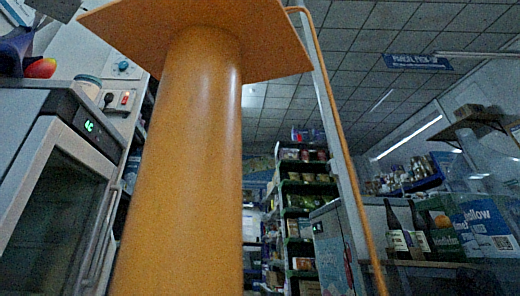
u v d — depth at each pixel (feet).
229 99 1.193
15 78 2.231
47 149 1.930
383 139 23.367
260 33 1.473
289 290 10.081
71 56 4.473
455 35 12.785
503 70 13.212
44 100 2.109
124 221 4.779
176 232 0.809
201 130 1.035
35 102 2.089
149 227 0.832
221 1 1.301
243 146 26.674
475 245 3.178
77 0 2.673
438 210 4.983
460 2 11.182
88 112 2.512
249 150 27.578
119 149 3.239
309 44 8.010
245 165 27.100
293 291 10.090
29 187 1.765
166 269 0.751
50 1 2.577
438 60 12.269
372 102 18.379
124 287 0.756
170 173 0.928
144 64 1.762
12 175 1.730
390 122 20.798
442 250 4.247
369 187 21.024
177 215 0.839
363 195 6.083
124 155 3.363
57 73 4.233
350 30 12.813
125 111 3.714
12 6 4.016
